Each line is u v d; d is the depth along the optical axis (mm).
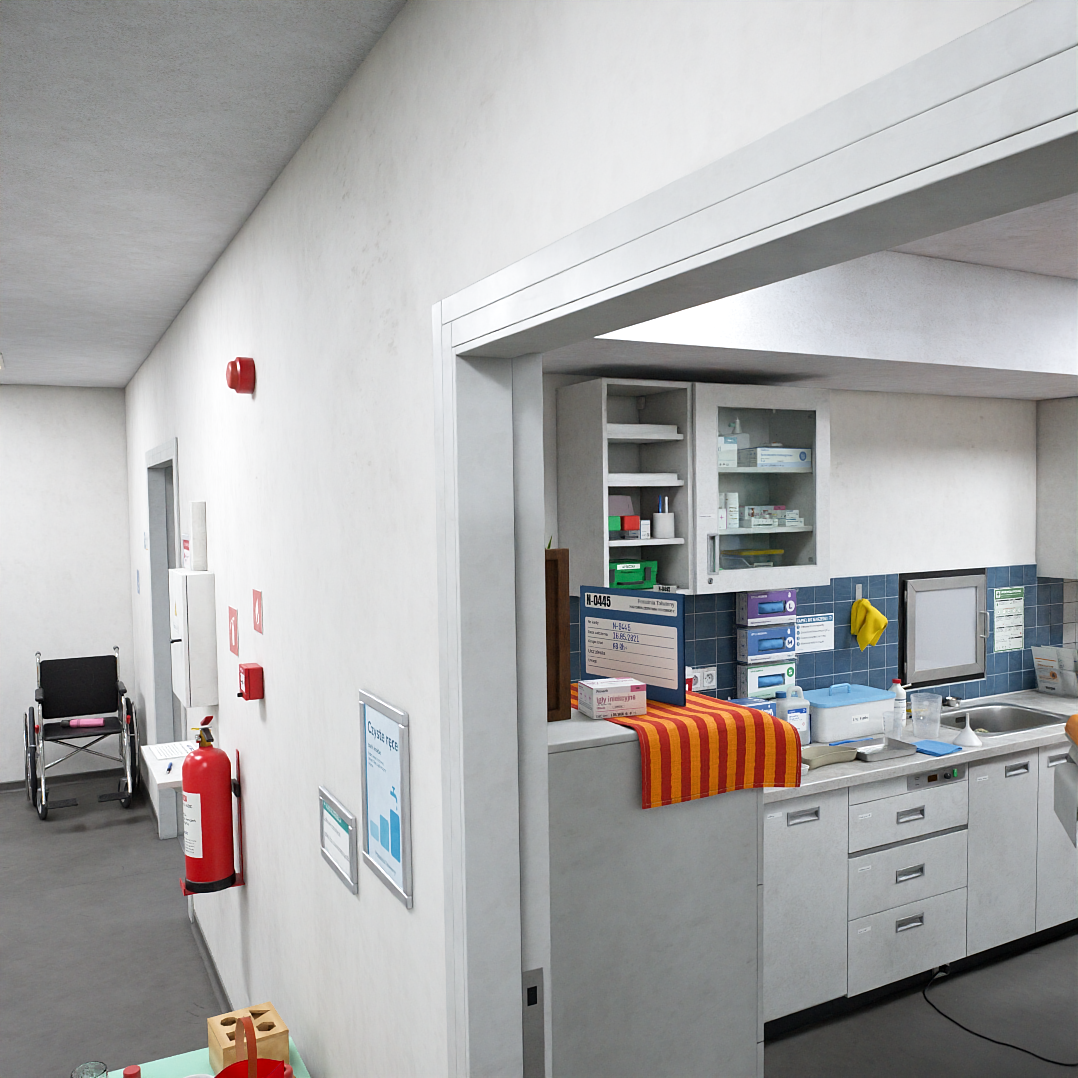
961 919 3545
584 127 1040
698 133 865
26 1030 3326
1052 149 567
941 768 3465
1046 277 3459
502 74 1213
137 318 4026
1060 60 546
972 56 598
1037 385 3892
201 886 2957
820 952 3225
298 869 2368
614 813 1799
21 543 6135
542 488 1433
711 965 1917
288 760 2421
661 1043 1868
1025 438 4498
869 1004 3429
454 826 1412
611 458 3437
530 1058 1455
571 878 1761
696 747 1860
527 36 1150
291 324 2236
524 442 1416
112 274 3251
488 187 1261
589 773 1771
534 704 1439
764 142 770
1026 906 3717
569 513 3287
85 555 6310
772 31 774
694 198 854
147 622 5546
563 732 1817
